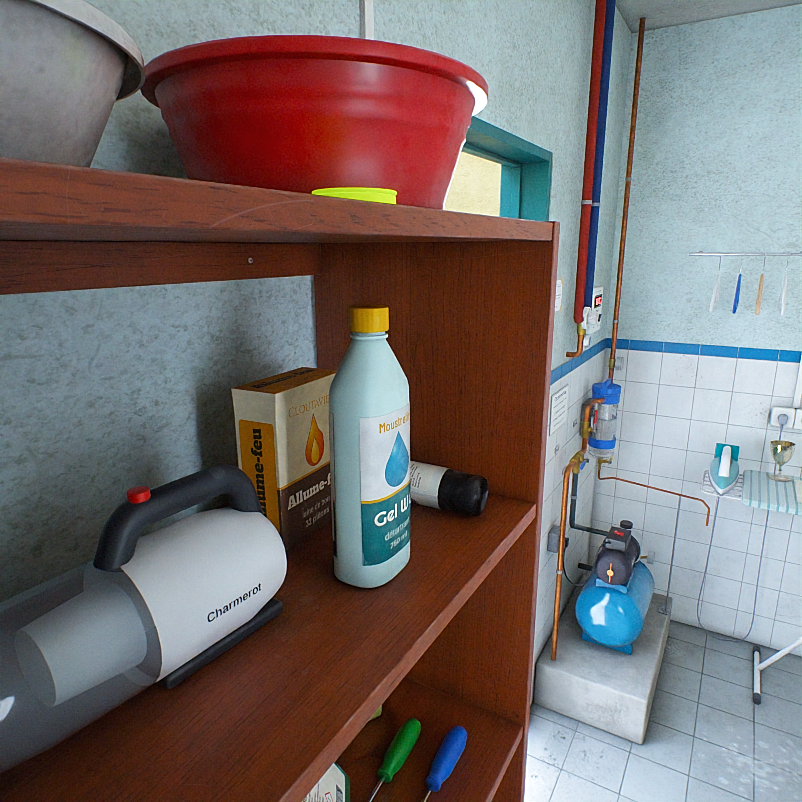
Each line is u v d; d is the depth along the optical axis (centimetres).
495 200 293.7
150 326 65.1
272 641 49.8
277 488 62.8
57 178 19.7
